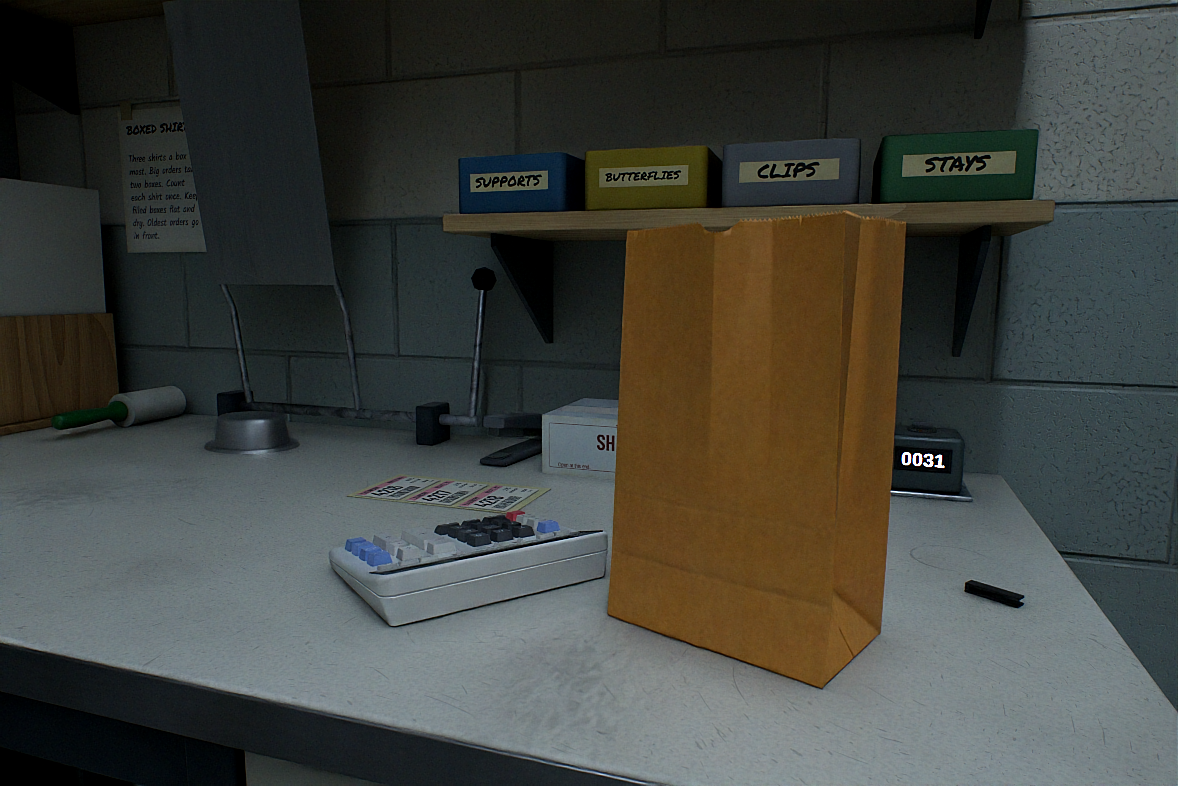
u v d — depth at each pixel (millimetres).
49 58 1263
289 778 451
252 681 436
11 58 1207
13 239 1141
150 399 1219
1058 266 890
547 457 918
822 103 947
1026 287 903
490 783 379
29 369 1169
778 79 960
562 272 1082
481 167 887
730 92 980
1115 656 473
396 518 741
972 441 942
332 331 1216
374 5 1121
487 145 1094
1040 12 864
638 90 1016
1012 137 716
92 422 1136
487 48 1075
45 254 1187
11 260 1140
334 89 1160
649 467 491
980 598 559
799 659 439
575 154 1054
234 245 1090
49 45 1262
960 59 894
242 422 1025
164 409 1243
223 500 798
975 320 924
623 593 516
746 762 365
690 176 813
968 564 628
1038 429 918
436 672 448
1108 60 849
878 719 402
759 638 454
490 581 537
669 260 468
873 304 447
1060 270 889
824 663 430
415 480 874
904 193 748
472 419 1065
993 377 926
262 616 521
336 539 679
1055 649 481
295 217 1045
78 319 1239
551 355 1103
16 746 533
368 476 901
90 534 688
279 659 462
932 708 413
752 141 979
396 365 1187
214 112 1040
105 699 458
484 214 876
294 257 1063
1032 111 878
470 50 1083
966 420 941
